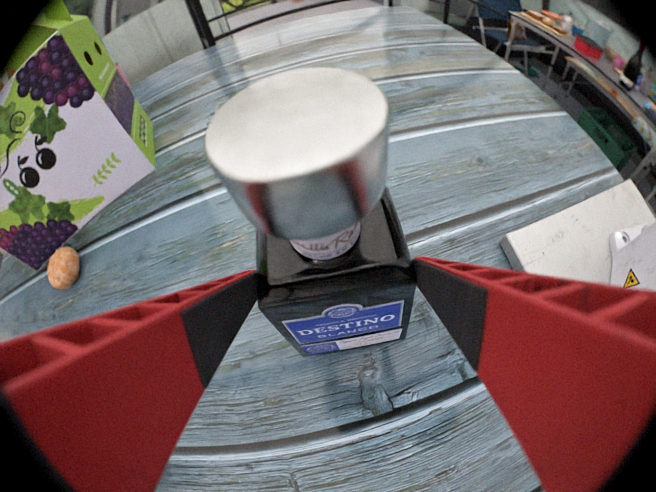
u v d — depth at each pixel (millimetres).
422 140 288
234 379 192
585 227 193
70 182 247
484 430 150
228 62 476
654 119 481
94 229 296
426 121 303
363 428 166
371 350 193
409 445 155
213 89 418
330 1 782
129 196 313
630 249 146
